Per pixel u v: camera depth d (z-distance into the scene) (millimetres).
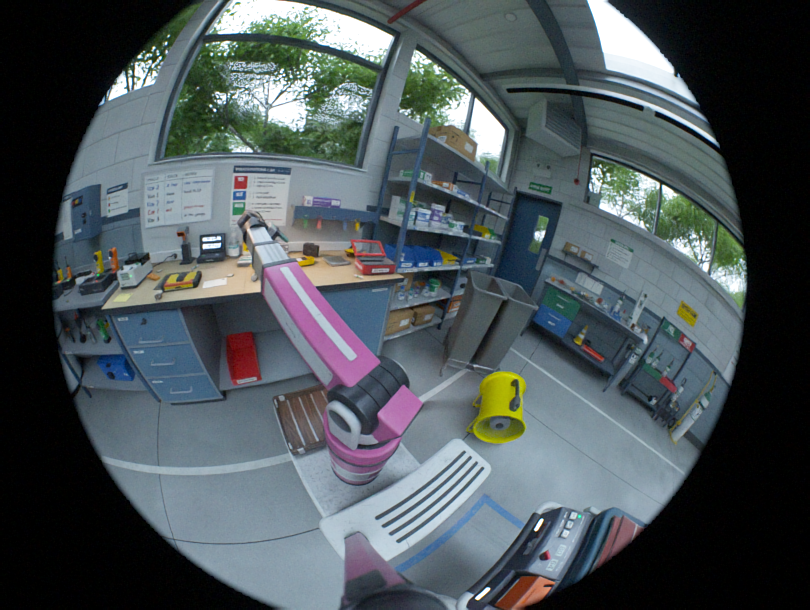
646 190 3213
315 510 459
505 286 1690
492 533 364
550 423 1110
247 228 498
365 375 357
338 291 1033
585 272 2032
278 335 1393
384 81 1109
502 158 2536
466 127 1870
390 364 398
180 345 529
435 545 344
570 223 2137
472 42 882
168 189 521
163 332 448
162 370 450
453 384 1533
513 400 918
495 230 3050
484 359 1495
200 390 646
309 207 1053
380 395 329
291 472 620
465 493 302
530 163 2444
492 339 1421
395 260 1424
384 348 1817
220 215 854
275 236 657
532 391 1495
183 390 559
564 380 1638
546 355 2096
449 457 415
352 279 1045
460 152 1365
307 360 387
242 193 893
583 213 1937
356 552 66
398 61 972
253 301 1231
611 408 1089
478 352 1616
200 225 781
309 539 285
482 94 1658
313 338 359
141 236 476
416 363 1711
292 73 2671
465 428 1125
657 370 842
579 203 1927
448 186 1445
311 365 383
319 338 367
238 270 827
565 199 2126
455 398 1389
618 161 1267
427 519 232
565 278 2304
